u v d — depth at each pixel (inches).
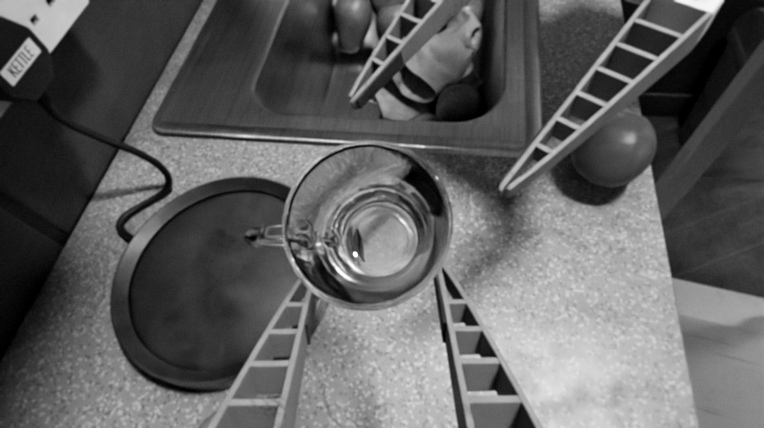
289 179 16.93
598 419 11.81
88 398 13.44
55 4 13.57
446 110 22.72
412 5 9.52
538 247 14.49
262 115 18.68
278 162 17.41
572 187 15.51
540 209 15.19
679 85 56.95
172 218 15.85
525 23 19.95
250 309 13.71
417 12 9.80
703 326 37.35
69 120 13.68
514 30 19.81
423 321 13.62
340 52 30.50
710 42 51.33
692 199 54.31
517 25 19.96
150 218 15.53
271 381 5.94
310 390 12.92
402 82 24.81
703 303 42.17
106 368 13.86
